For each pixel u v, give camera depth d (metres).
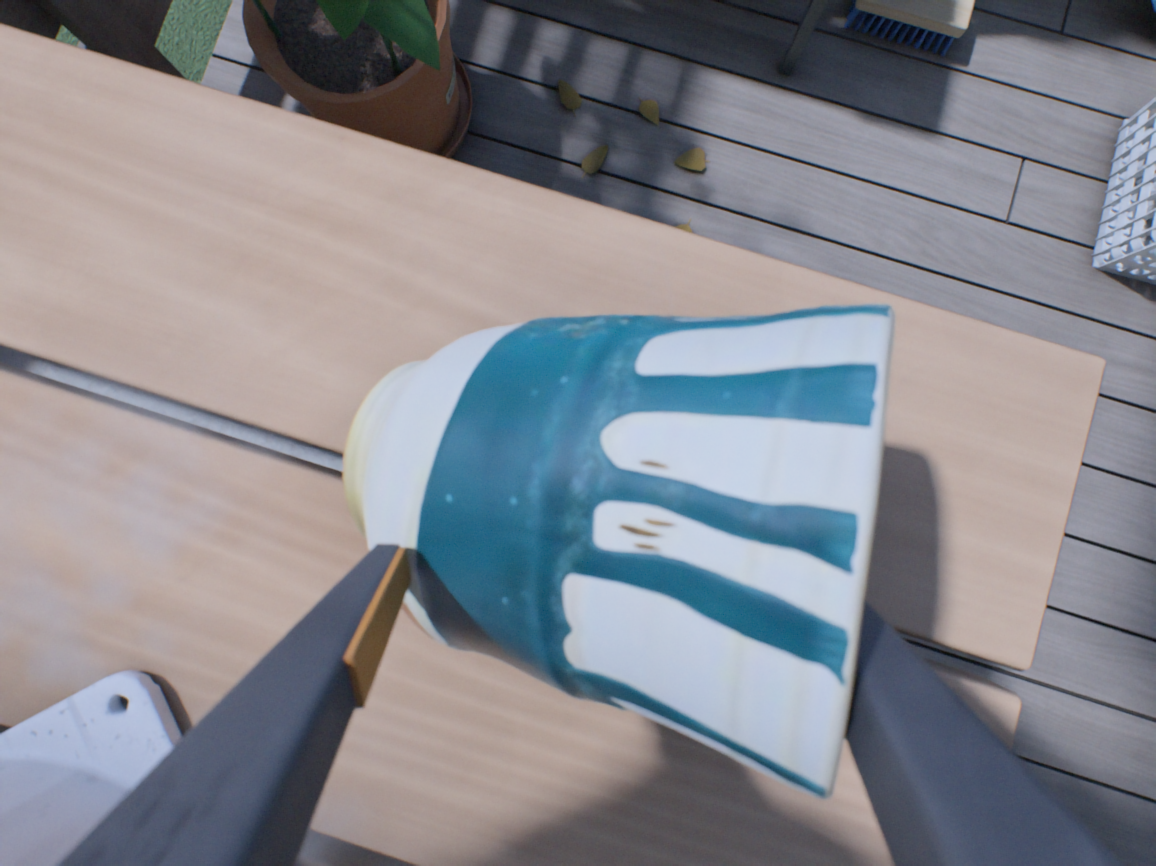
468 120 1.006
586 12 1.047
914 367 0.169
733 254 0.171
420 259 0.172
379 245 0.172
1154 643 0.953
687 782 0.159
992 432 0.167
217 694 0.162
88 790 0.147
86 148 0.175
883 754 0.067
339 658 0.076
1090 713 0.945
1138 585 0.961
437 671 0.162
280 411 0.168
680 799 0.159
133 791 0.059
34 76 0.177
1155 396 0.986
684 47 1.041
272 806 0.059
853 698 0.075
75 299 0.171
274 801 0.060
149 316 0.171
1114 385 0.988
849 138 1.026
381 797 0.159
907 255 1.008
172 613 0.164
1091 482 0.975
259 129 0.175
